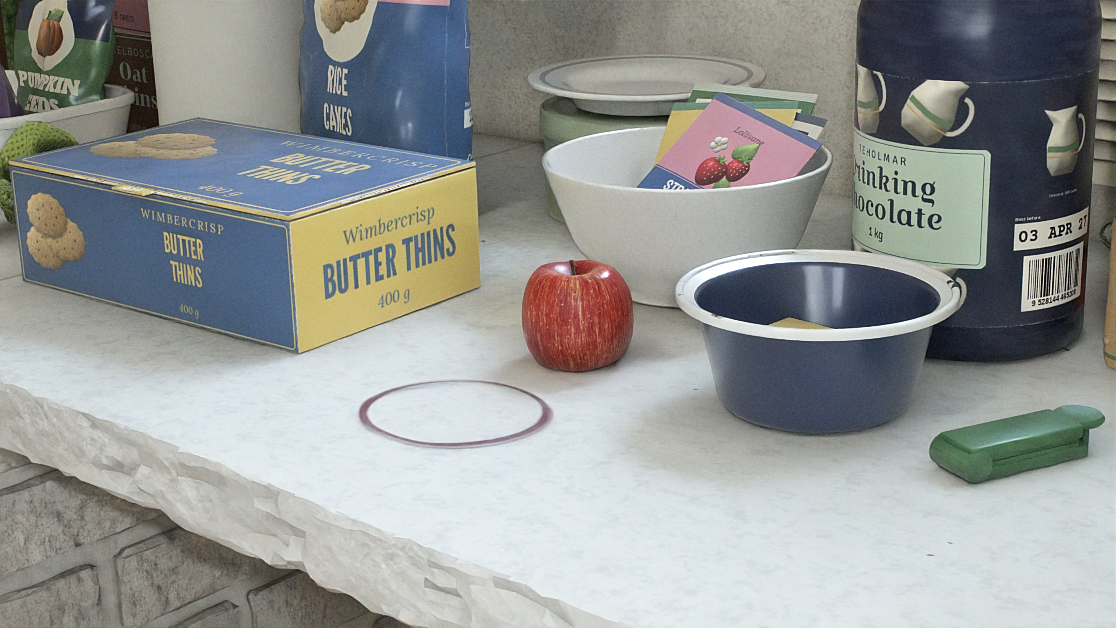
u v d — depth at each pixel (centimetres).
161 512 129.9
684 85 135.9
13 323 113.0
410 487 86.9
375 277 109.6
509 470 88.6
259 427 94.9
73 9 150.2
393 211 109.9
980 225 98.4
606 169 120.5
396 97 127.1
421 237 112.2
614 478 87.3
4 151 134.5
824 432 91.4
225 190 109.4
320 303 106.4
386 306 110.8
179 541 131.4
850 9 133.5
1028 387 97.7
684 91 133.7
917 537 80.1
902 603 74.2
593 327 100.2
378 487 87.0
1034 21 95.5
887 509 83.0
